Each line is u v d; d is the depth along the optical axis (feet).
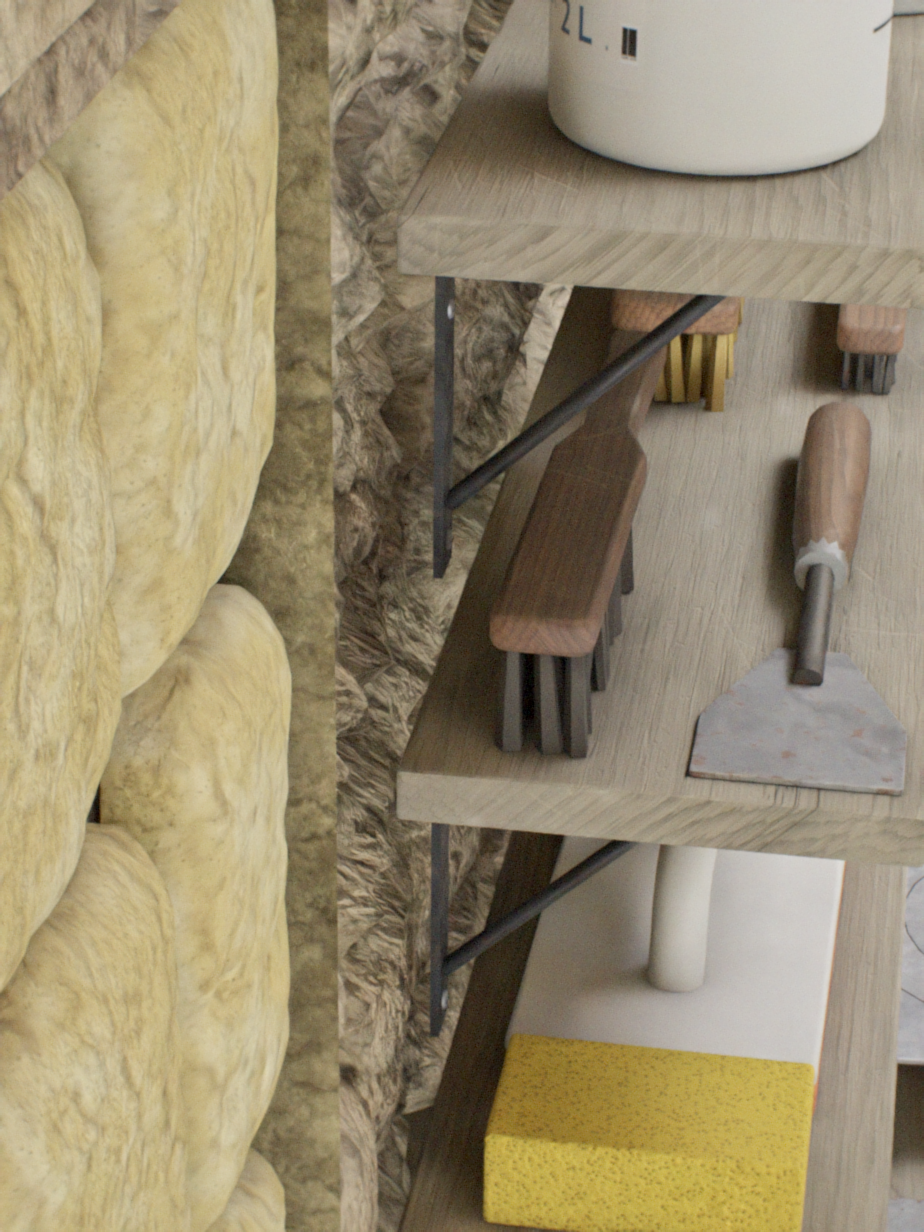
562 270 3.343
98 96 2.390
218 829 2.875
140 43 2.217
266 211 2.805
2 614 2.067
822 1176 4.131
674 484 4.435
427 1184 4.106
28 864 2.194
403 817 3.707
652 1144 3.951
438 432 3.775
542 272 3.348
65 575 2.206
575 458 4.027
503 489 4.412
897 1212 5.603
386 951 4.108
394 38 3.932
